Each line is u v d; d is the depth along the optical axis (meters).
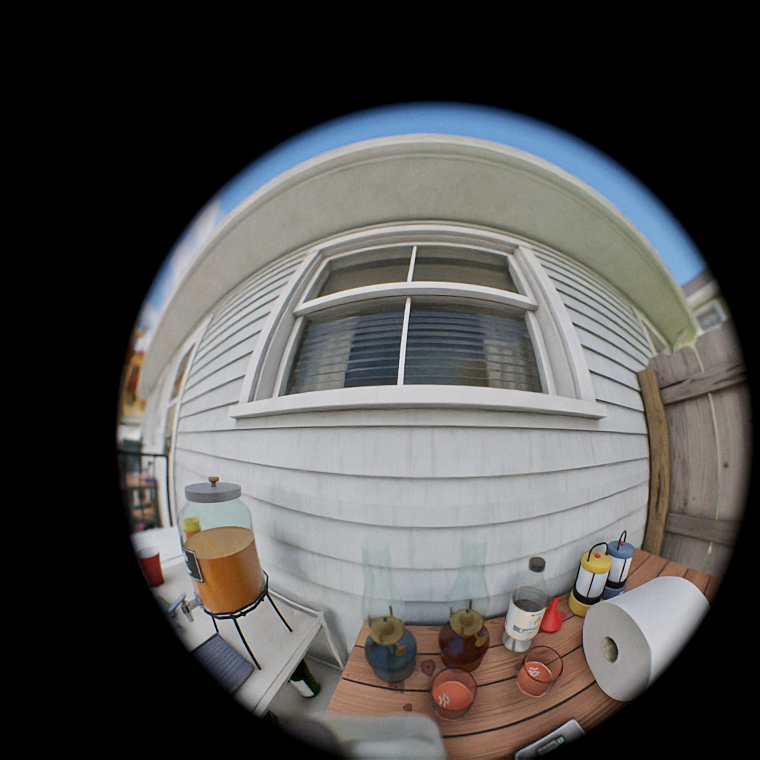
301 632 0.179
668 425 0.297
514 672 0.119
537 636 0.190
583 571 0.244
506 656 0.163
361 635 0.219
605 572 0.194
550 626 0.195
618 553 0.218
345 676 0.104
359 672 0.122
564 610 0.234
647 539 0.304
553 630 0.184
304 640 0.161
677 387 0.222
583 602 0.203
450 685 0.114
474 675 0.132
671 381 0.256
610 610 0.101
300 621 0.210
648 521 0.327
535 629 0.172
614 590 0.184
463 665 0.159
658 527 0.264
